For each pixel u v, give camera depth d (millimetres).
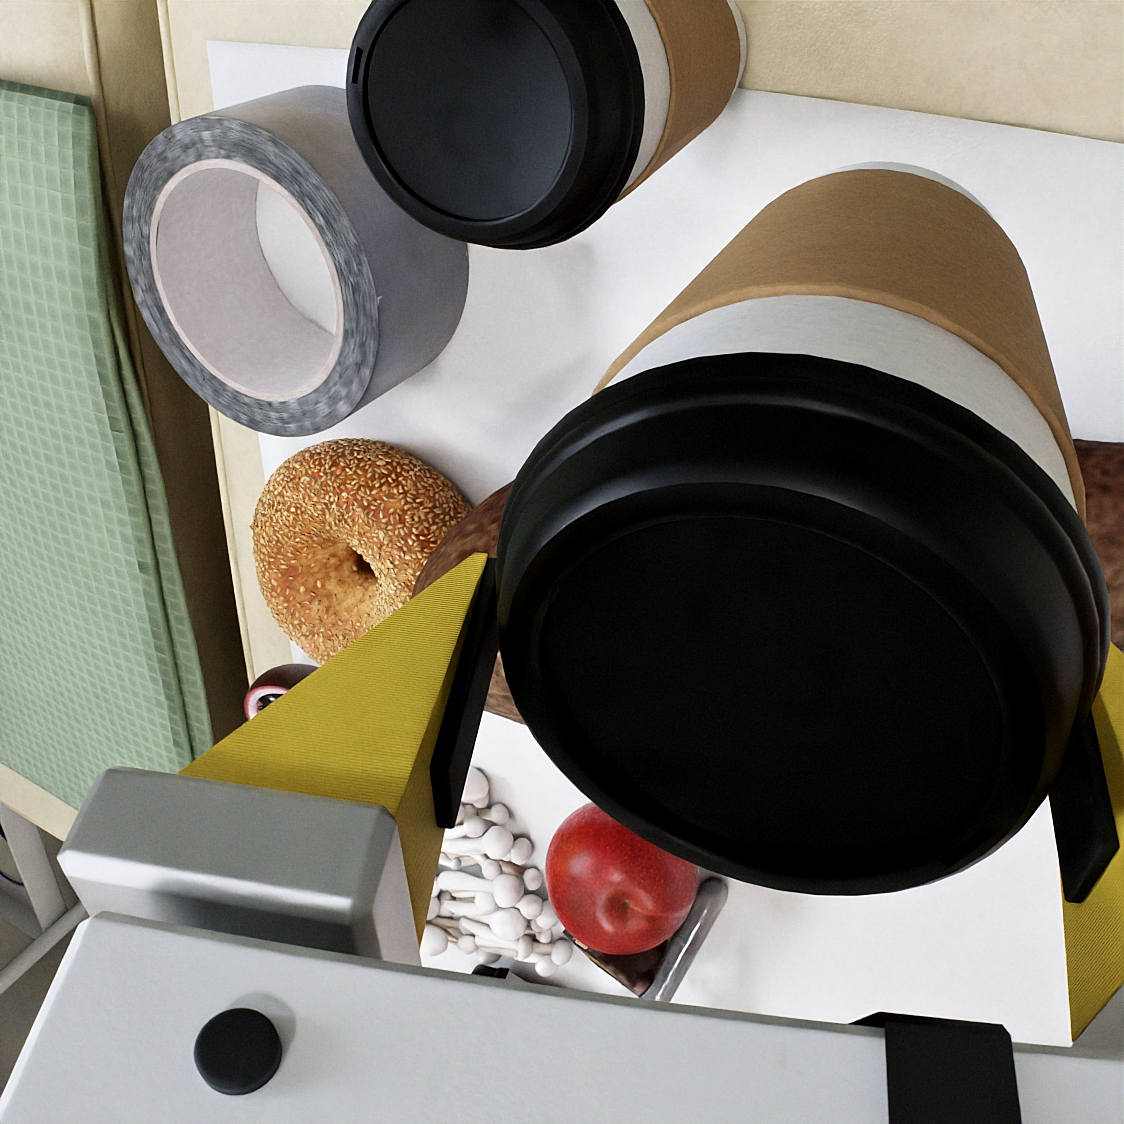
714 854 130
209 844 97
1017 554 99
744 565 107
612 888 418
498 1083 77
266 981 82
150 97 449
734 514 102
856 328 114
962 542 96
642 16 226
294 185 330
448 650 124
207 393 395
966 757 110
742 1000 496
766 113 301
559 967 554
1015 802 108
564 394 382
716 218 324
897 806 117
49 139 422
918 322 118
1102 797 114
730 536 106
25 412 509
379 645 125
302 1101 76
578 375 375
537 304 369
